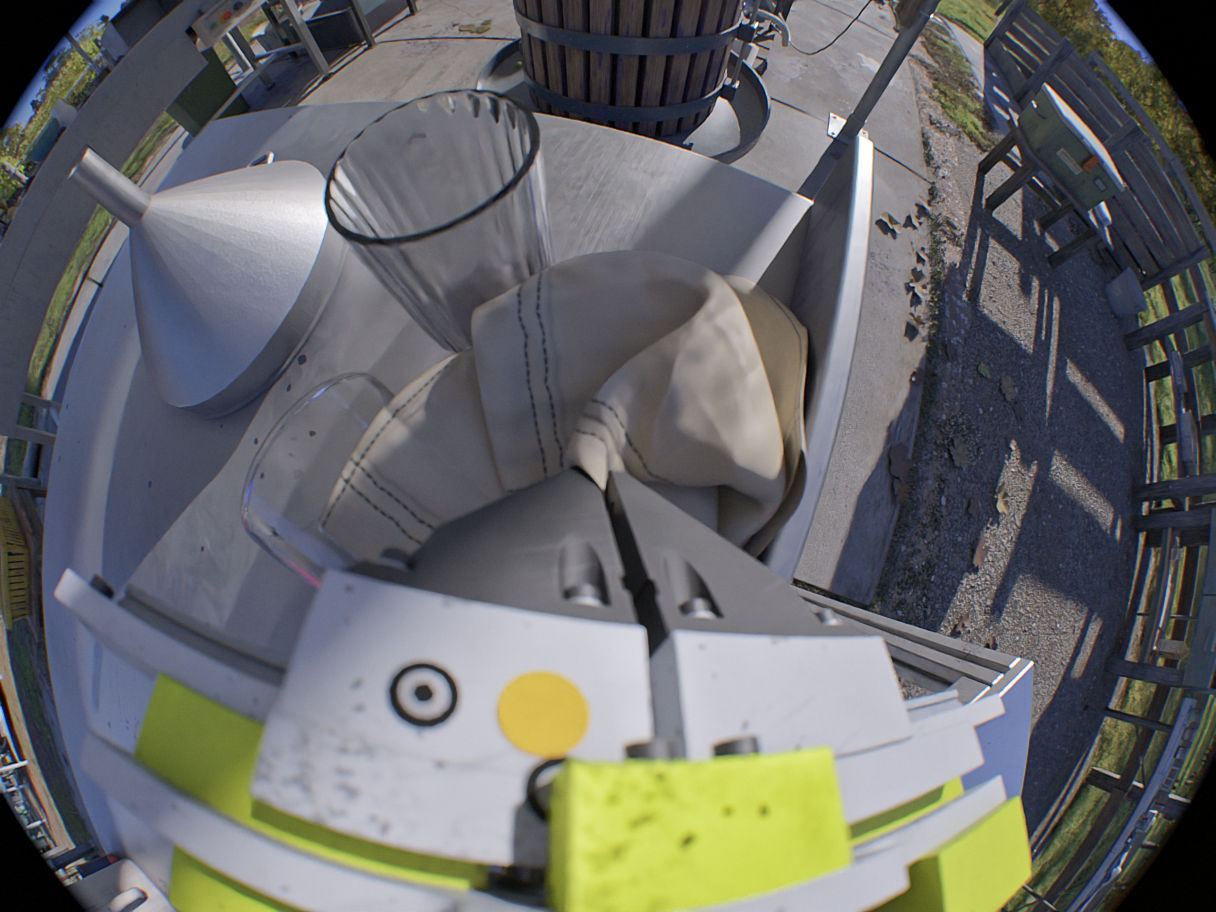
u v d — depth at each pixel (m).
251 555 0.179
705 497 0.128
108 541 0.176
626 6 0.344
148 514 0.180
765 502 0.118
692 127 0.623
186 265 0.128
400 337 0.193
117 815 0.131
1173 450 1.047
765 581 0.079
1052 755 0.899
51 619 0.161
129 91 0.378
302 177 0.173
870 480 1.052
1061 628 0.985
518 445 0.135
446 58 1.257
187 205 0.119
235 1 0.470
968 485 1.053
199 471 0.184
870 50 1.348
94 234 1.210
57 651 0.156
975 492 1.051
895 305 1.120
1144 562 1.007
